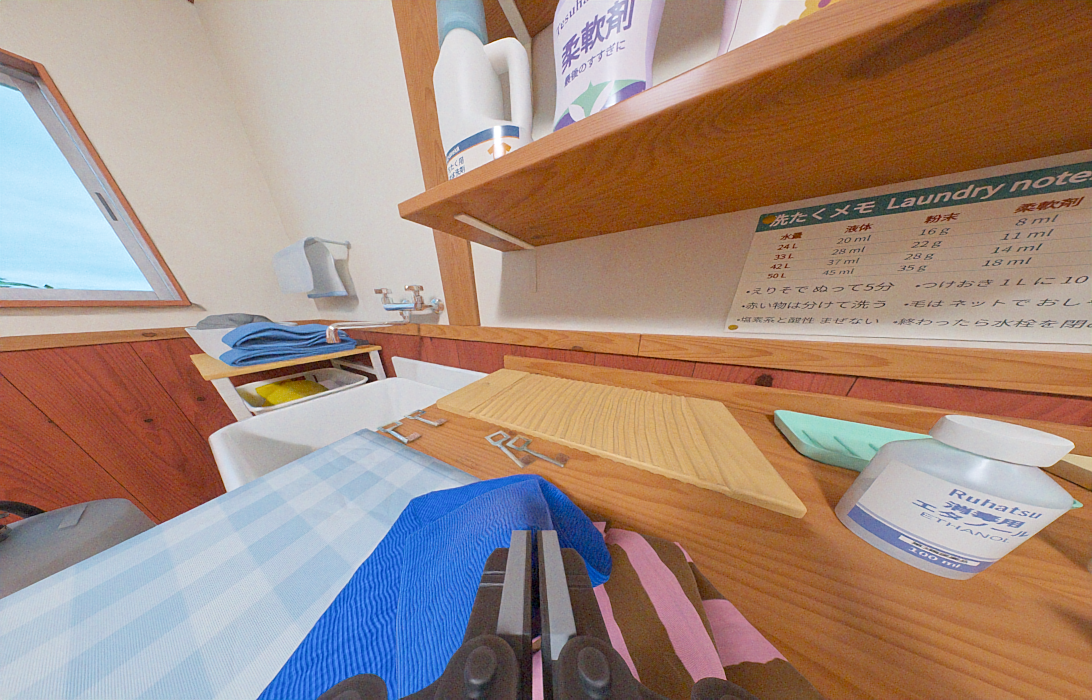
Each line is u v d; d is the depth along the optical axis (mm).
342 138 556
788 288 257
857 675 89
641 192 206
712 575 123
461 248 470
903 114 124
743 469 183
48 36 541
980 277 196
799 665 92
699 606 96
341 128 545
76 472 642
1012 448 99
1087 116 129
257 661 94
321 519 157
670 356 331
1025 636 98
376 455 224
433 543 123
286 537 145
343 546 139
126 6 609
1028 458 98
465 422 288
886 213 208
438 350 651
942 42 89
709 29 224
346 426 665
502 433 258
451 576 91
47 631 104
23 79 559
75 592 119
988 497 102
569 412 290
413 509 160
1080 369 180
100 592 119
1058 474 182
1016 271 187
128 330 670
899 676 89
